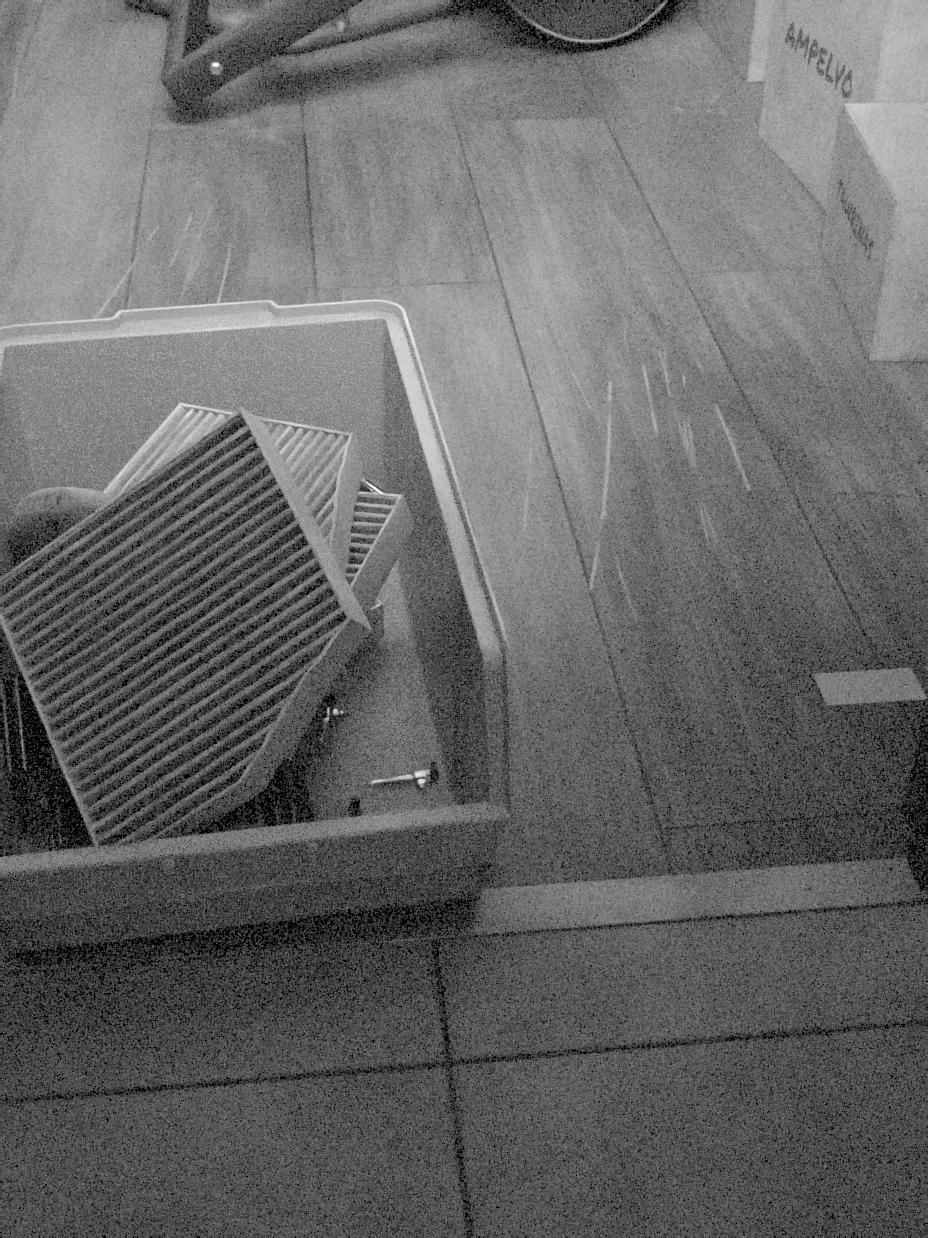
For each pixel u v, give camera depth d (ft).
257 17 6.303
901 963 3.031
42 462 4.032
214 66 6.367
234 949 3.043
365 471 4.200
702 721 3.593
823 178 5.906
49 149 6.401
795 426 4.651
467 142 6.476
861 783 3.431
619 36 7.378
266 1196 2.633
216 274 5.468
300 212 5.898
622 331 5.133
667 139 6.509
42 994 2.967
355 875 2.897
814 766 3.474
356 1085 2.810
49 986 2.982
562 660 3.769
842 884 3.182
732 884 3.182
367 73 7.157
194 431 3.622
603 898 3.150
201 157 6.336
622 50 7.430
